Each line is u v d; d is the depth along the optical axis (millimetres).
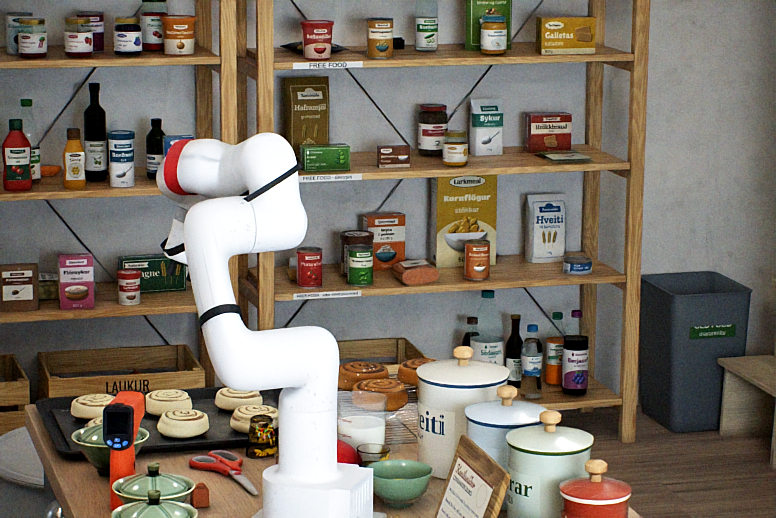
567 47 6312
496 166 6322
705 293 6934
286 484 2955
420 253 6704
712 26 6811
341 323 6681
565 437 2999
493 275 6465
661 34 6770
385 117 6559
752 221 6989
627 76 6768
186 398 3576
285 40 6448
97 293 6276
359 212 6622
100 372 6505
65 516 3189
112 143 6020
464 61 6203
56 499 3497
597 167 6382
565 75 6712
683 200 6908
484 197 6556
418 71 6580
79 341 6468
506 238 6771
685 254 6949
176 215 3231
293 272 6351
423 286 6312
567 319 6885
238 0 6339
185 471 3299
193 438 3449
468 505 2928
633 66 6350
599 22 6657
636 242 6462
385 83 6560
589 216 6782
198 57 5993
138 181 6139
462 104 6640
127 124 6372
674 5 6762
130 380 6152
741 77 6874
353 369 3676
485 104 6505
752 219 6988
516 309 6830
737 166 6934
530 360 6503
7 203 6325
